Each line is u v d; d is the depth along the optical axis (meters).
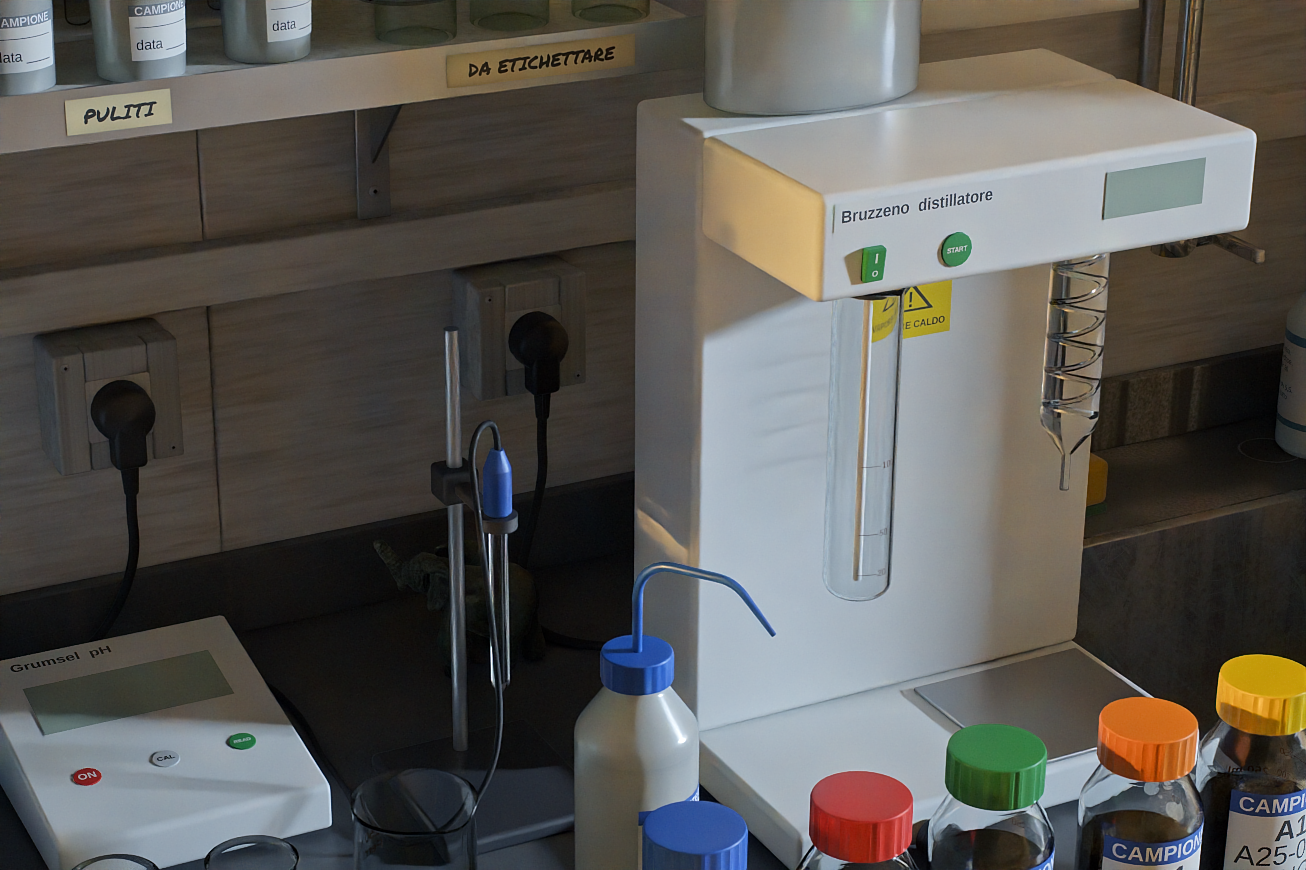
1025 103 1.609
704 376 1.603
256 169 1.798
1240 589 2.141
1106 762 1.493
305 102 1.538
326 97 1.543
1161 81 2.133
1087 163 1.509
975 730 1.484
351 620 1.919
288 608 1.910
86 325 1.781
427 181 1.861
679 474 1.644
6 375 1.767
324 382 1.878
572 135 1.902
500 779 1.688
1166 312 2.221
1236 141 1.555
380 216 1.845
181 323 1.812
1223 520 2.107
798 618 1.701
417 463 1.936
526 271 1.891
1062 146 1.526
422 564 1.816
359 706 1.800
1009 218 1.497
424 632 1.902
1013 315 1.697
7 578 1.818
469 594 1.814
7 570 1.816
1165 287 2.211
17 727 1.659
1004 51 2.051
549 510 1.984
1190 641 2.133
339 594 1.925
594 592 1.965
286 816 1.627
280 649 1.876
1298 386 2.188
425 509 1.953
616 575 1.992
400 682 1.832
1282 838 1.551
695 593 1.658
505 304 1.868
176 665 1.728
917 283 1.483
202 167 1.781
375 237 1.833
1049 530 1.775
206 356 1.829
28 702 1.682
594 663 1.861
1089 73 1.675
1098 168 1.514
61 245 1.753
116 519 1.840
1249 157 1.563
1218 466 2.192
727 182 1.522
